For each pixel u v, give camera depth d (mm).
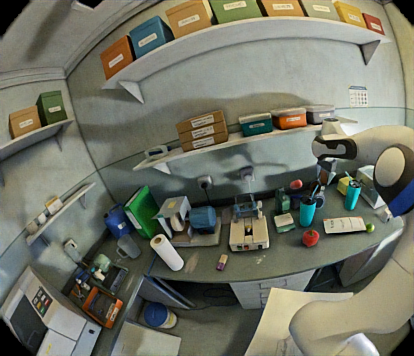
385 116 543
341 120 574
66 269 609
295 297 410
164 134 926
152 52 479
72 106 872
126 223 1078
